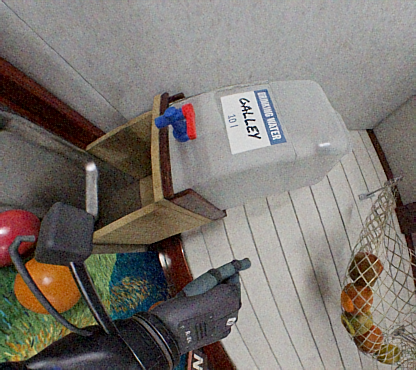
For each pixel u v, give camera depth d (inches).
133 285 9.45
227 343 16.79
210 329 5.29
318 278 19.59
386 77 11.46
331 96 13.87
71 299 3.17
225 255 17.59
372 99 15.14
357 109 16.92
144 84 5.75
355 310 11.63
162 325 3.56
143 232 9.44
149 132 8.53
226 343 16.76
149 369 2.37
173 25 3.48
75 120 3.99
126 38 2.78
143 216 7.14
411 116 16.25
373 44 7.55
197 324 4.77
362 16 5.22
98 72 3.23
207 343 5.57
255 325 17.71
